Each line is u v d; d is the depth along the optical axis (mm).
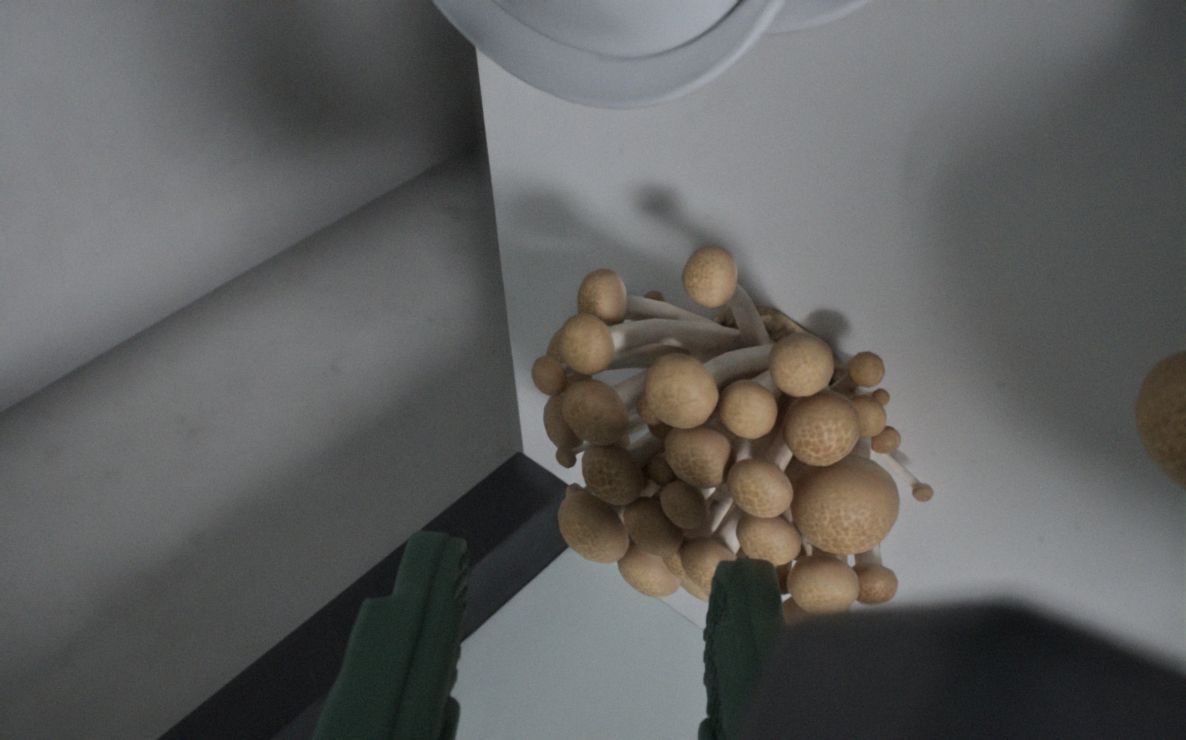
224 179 549
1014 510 244
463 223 617
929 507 264
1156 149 175
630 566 267
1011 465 237
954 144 202
